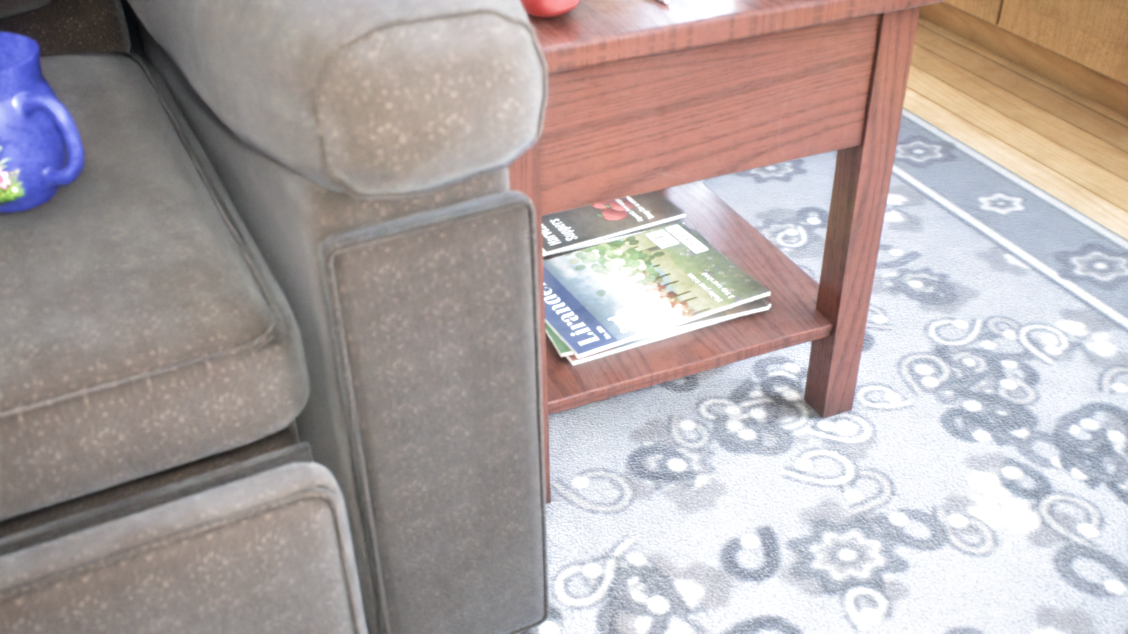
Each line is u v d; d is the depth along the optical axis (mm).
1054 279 1685
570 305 1368
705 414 1438
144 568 760
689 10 1050
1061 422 1413
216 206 974
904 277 1697
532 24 1027
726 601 1183
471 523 948
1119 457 1358
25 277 829
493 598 1010
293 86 695
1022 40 2364
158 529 763
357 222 772
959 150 2046
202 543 775
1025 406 1440
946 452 1370
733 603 1181
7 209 904
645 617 1167
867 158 1220
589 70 1032
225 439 814
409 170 697
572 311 1357
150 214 911
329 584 849
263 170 860
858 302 1337
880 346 1553
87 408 753
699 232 1517
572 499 1314
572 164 1079
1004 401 1449
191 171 1020
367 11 698
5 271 836
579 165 1082
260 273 885
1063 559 1224
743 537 1259
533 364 890
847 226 1273
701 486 1328
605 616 1169
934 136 2096
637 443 1394
